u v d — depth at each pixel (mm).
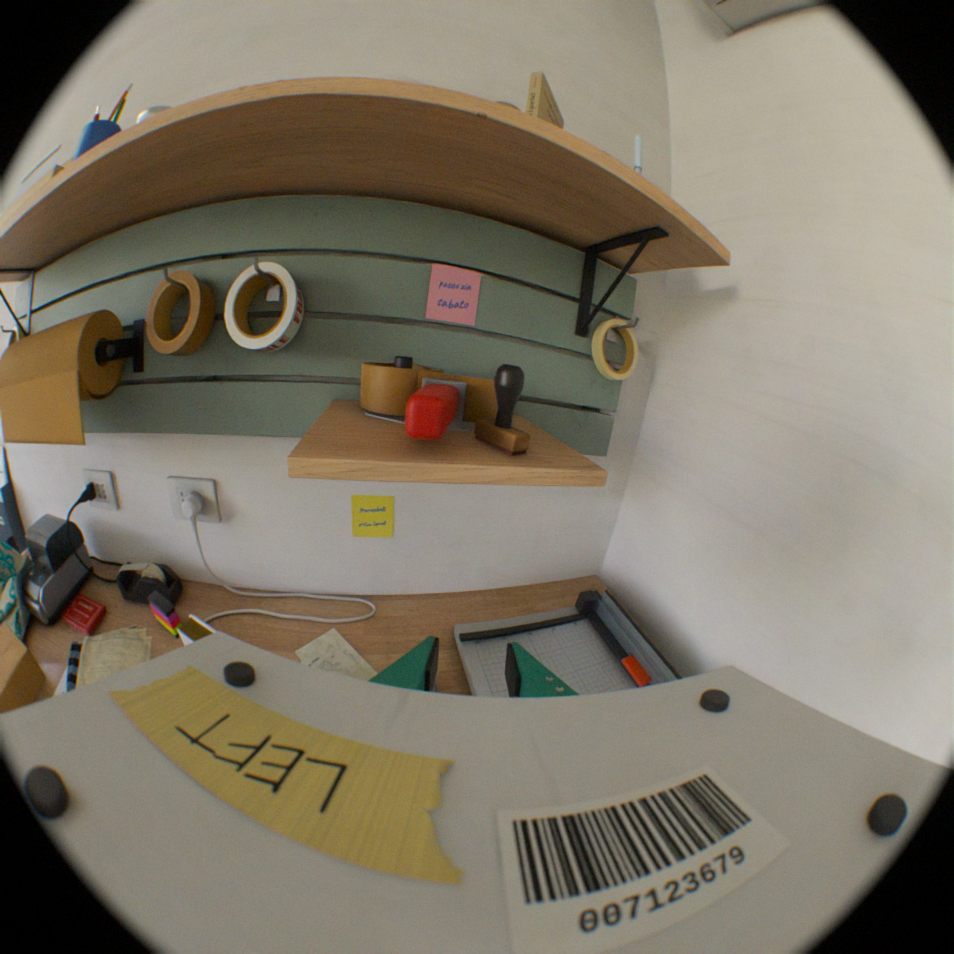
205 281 295
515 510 612
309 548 509
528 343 511
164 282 235
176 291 263
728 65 185
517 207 363
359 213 343
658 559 579
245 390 372
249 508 451
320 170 264
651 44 300
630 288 500
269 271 295
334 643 446
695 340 491
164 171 138
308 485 475
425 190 339
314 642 434
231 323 292
